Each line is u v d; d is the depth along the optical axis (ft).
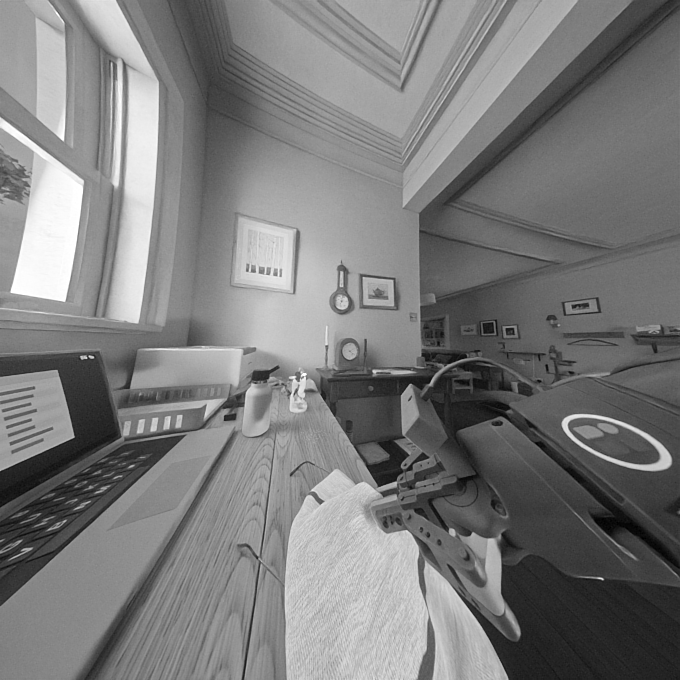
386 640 0.457
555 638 2.153
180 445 1.177
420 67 3.518
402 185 5.450
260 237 3.884
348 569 0.513
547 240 8.620
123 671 0.484
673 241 9.078
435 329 20.690
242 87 3.745
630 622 2.394
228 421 1.602
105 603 0.544
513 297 13.643
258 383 1.426
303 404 1.866
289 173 4.321
